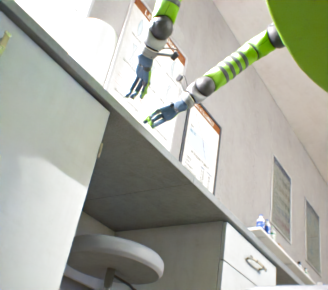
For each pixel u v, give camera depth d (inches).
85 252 50.70
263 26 149.07
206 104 125.23
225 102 136.90
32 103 38.79
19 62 38.41
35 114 38.84
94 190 65.50
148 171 57.90
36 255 36.12
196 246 67.30
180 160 106.15
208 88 63.36
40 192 37.69
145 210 68.63
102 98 46.19
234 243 67.49
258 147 153.87
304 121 188.07
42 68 40.58
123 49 95.16
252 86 160.37
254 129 153.86
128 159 56.09
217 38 141.08
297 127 192.31
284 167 174.08
